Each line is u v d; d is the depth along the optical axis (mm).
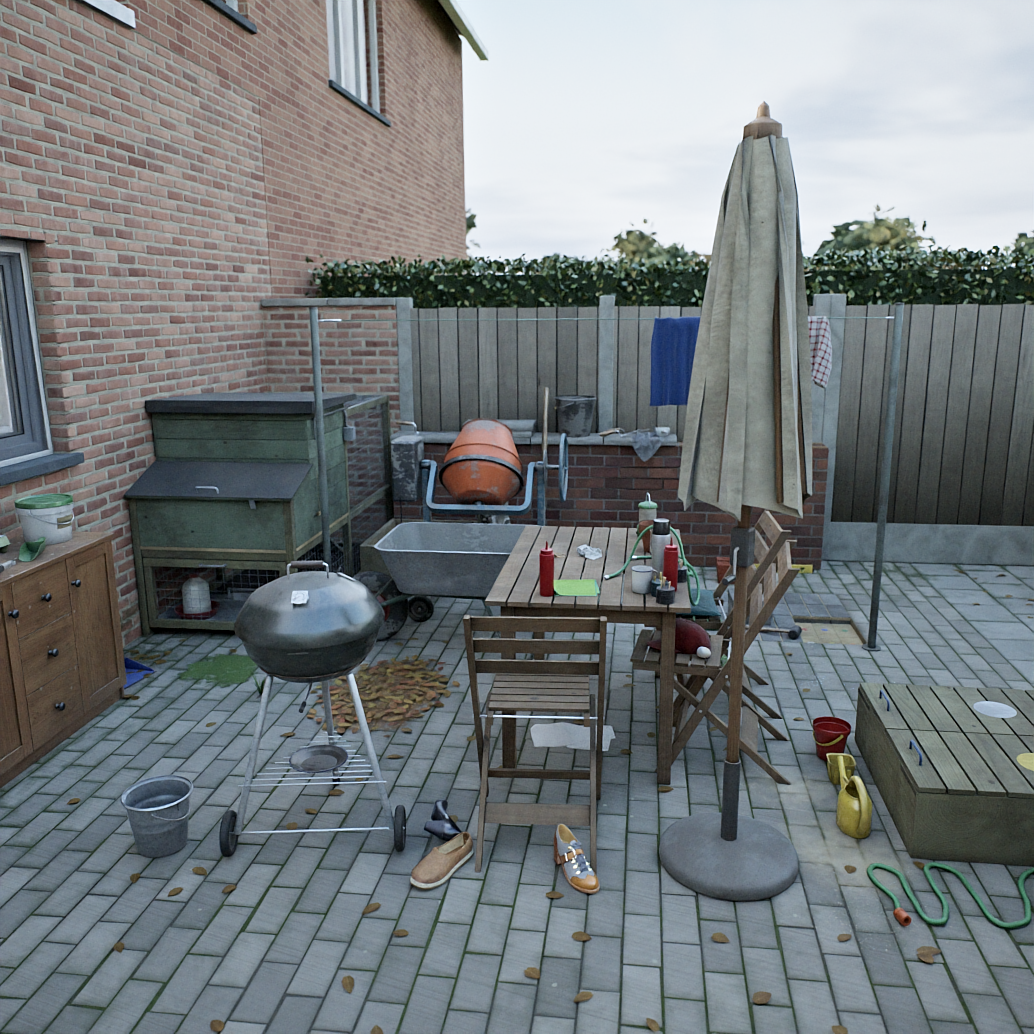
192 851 3136
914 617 5398
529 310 6492
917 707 3588
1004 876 2961
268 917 2790
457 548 5182
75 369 4546
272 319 6741
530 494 5219
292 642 2860
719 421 2664
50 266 4333
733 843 3002
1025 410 6209
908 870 2996
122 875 3000
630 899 2861
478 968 2569
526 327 6520
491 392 6655
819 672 4614
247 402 5092
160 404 5161
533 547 4159
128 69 4949
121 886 2943
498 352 6584
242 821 3091
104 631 4170
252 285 6565
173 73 5414
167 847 3093
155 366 5291
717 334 2626
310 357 6770
